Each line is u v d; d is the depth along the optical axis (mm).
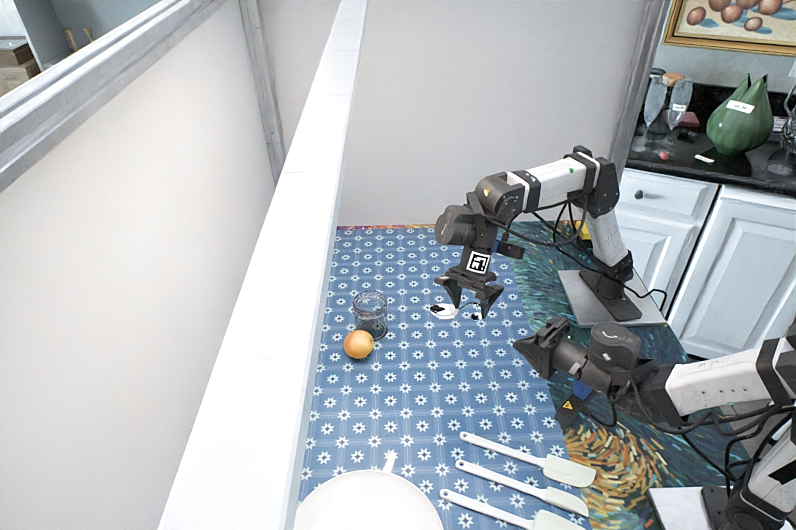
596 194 1021
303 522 883
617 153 1460
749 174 1665
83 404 575
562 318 901
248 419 174
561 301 1340
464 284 967
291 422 172
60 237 543
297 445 168
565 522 875
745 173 1670
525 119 1434
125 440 659
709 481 947
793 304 1814
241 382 186
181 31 771
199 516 148
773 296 1831
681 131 1902
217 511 149
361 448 1011
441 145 1476
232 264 1101
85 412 578
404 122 1431
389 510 904
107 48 615
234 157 1135
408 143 1470
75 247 568
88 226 593
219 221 1028
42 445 508
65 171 554
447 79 1362
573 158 1001
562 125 1447
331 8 1251
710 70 2026
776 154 1773
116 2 3084
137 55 655
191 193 892
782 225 1683
